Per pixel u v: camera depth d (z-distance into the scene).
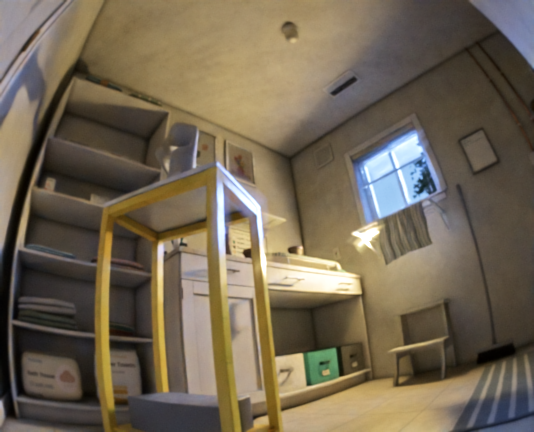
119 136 1.985
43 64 0.753
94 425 0.943
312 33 1.961
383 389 1.621
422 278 2.060
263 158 3.119
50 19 0.520
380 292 2.300
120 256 1.708
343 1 1.689
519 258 1.515
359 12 1.775
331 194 2.906
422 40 1.978
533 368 0.798
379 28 1.905
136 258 1.768
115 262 1.382
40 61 0.688
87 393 1.211
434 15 1.721
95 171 1.613
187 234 1.053
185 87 2.321
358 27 1.906
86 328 1.381
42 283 1.280
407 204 2.392
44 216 1.381
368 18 1.822
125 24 1.622
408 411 0.991
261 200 2.853
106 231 0.824
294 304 2.370
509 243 1.594
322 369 1.847
